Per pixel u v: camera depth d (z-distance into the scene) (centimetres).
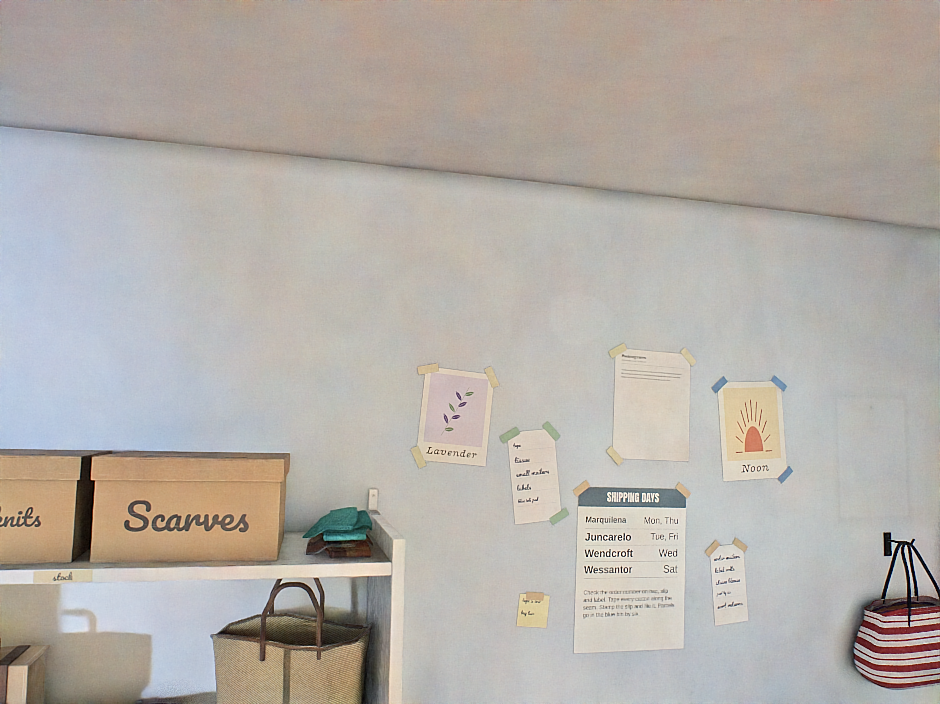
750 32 107.0
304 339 157.3
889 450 194.5
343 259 161.3
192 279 152.5
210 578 111.0
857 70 117.1
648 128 142.7
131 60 118.6
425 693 156.1
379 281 162.9
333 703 124.4
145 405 147.6
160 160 153.3
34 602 135.2
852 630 185.7
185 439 148.9
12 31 109.5
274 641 136.4
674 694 171.0
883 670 173.3
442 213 168.4
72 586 137.1
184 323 151.2
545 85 125.7
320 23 107.1
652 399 177.3
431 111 137.1
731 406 182.8
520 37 110.2
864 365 195.2
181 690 140.2
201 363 151.3
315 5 102.5
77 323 145.8
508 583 163.4
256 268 156.2
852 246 198.3
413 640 156.6
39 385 142.8
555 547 167.1
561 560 167.2
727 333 184.9
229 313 153.8
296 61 118.7
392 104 134.3
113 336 147.3
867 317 197.1
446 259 167.5
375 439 159.0
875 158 154.7
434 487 161.3
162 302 150.5
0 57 117.5
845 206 188.3
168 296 150.9
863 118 135.1
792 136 144.6
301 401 155.8
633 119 138.7
